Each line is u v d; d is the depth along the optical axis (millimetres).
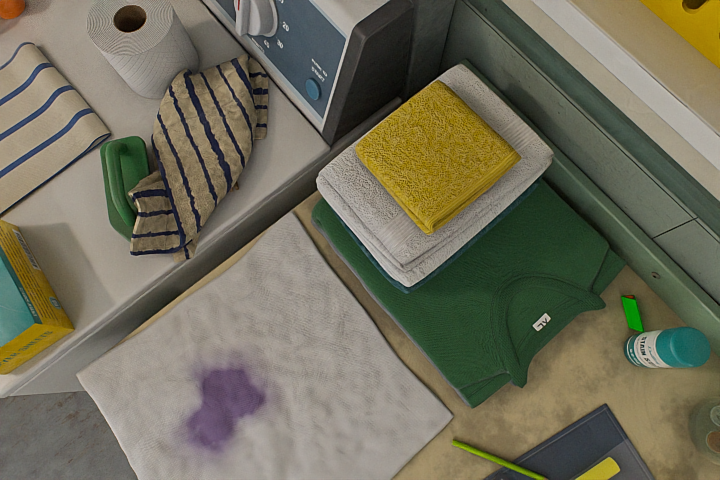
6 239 603
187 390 609
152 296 672
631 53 266
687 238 555
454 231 518
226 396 608
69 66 717
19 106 693
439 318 604
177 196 626
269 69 698
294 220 665
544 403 608
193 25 736
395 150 507
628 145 525
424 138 511
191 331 628
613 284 647
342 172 531
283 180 671
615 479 583
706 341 525
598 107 525
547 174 665
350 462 588
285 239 657
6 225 625
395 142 510
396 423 599
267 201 685
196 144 651
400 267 514
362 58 548
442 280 617
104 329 650
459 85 556
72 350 635
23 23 737
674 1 258
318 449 591
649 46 267
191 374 615
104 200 662
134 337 627
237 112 659
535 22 528
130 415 601
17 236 634
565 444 593
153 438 595
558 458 589
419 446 591
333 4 537
